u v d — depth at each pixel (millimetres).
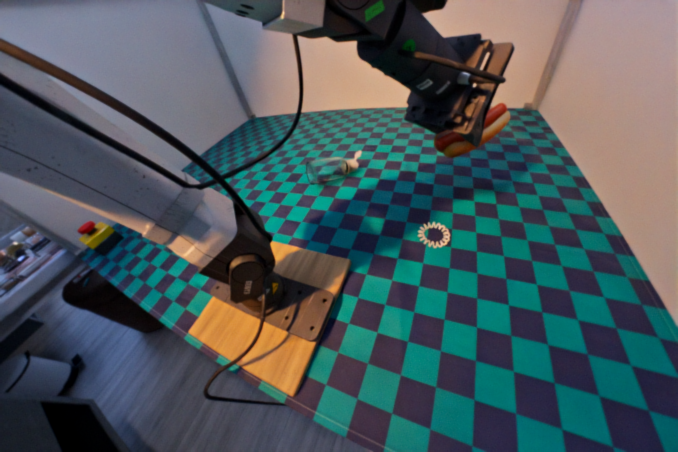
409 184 448
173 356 976
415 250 336
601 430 155
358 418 204
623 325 201
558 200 338
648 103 246
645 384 166
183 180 156
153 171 145
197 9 706
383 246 354
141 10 562
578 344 201
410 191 432
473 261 300
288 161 623
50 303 1423
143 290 389
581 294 233
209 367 913
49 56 424
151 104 645
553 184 366
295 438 686
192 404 813
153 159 151
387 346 249
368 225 393
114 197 134
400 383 219
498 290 263
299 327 266
